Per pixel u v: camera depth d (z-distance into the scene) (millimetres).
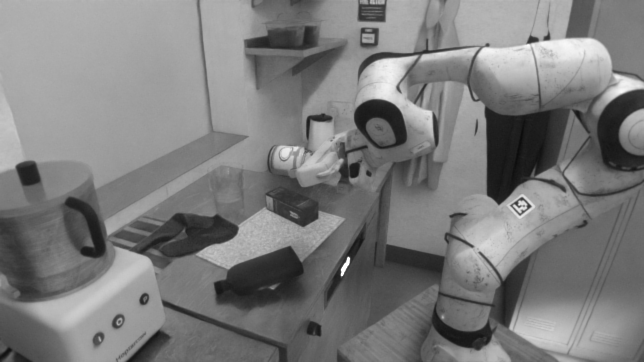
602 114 541
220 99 1816
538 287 1742
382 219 2330
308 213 1200
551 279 1703
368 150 772
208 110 1886
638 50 1249
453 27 1802
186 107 1737
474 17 1804
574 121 1421
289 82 2135
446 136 1970
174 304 906
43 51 1101
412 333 977
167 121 1642
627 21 1230
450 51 694
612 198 599
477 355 798
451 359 821
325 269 1027
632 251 1517
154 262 1048
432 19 1782
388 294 2253
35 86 1099
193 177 1516
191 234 1161
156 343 786
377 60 739
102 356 657
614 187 591
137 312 724
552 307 1754
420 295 1104
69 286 644
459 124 2033
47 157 1174
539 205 649
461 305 776
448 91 1888
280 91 2057
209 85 1808
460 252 671
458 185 2168
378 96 675
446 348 825
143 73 1476
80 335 608
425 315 1033
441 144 1940
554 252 1649
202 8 1660
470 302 768
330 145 881
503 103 608
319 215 1271
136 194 1298
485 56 625
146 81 1497
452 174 2156
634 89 524
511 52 596
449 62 693
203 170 1567
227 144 1737
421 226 2359
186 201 1367
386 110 671
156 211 1302
